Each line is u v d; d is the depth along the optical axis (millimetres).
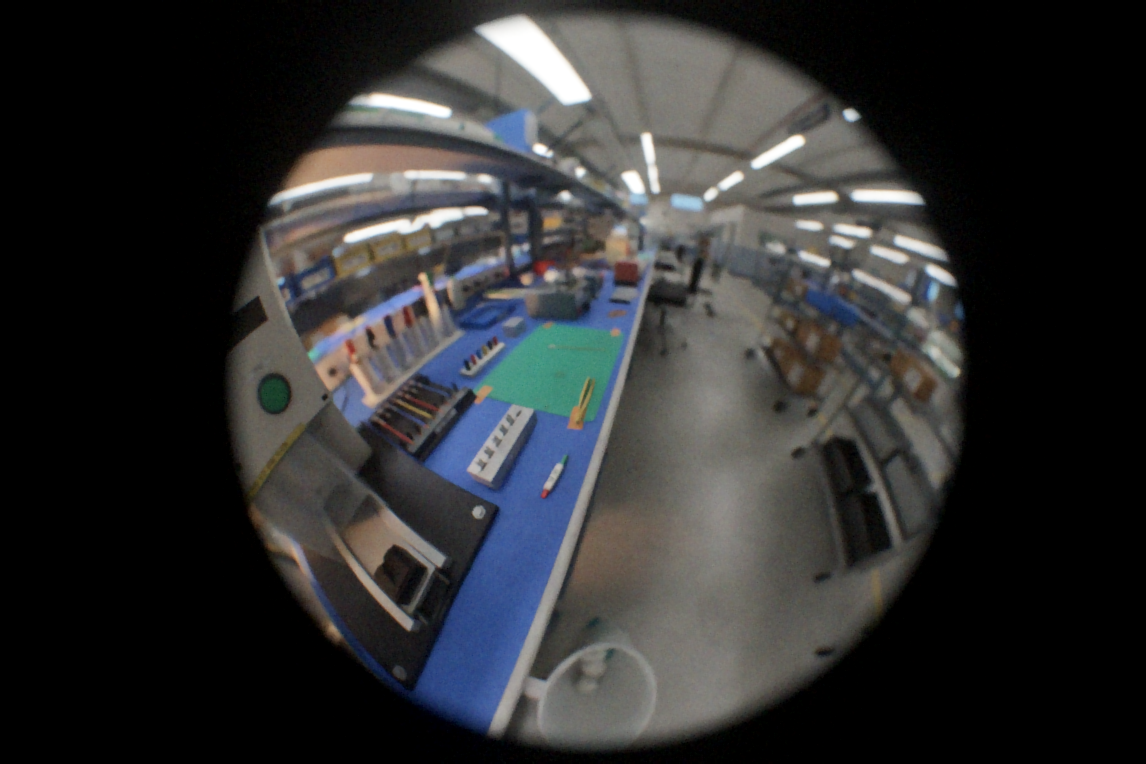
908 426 1098
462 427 364
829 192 2624
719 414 1553
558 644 502
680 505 1032
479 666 90
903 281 3508
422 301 499
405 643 77
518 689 77
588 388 453
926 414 262
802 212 4536
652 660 433
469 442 339
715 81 1269
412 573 133
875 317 1529
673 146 3578
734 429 1429
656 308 3301
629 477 1183
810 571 572
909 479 279
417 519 211
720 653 399
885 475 428
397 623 93
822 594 438
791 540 750
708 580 700
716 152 3332
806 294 1338
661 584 718
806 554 656
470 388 415
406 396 383
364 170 255
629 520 984
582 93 547
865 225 1786
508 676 87
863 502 606
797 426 1398
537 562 204
